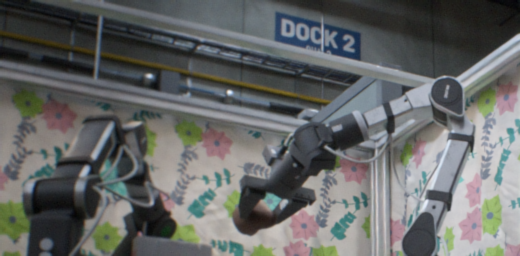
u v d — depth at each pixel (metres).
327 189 2.971
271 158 2.050
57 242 1.516
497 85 2.639
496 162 2.601
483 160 2.631
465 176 2.709
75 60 12.988
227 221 2.777
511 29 16.983
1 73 2.518
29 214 1.567
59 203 1.556
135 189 1.959
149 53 13.540
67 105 2.639
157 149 2.741
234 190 2.816
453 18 16.407
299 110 14.270
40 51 12.785
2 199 2.483
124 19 2.365
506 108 2.595
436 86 1.950
